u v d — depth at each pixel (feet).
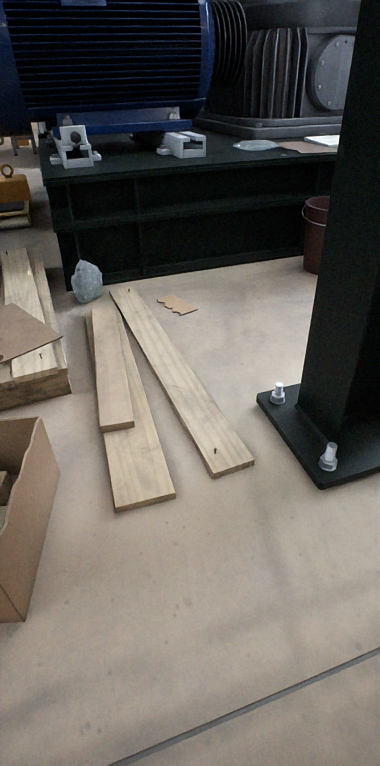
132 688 1.816
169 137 5.572
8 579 1.902
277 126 6.862
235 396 3.478
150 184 5.112
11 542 1.969
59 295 5.211
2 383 3.112
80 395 3.544
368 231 2.046
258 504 2.597
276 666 1.871
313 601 2.102
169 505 2.610
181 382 3.559
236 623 2.027
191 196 5.358
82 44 4.954
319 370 2.776
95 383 3.586
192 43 5.324
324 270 2.479
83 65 5.025
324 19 6.216
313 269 5.495
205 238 5.754
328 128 7.017
